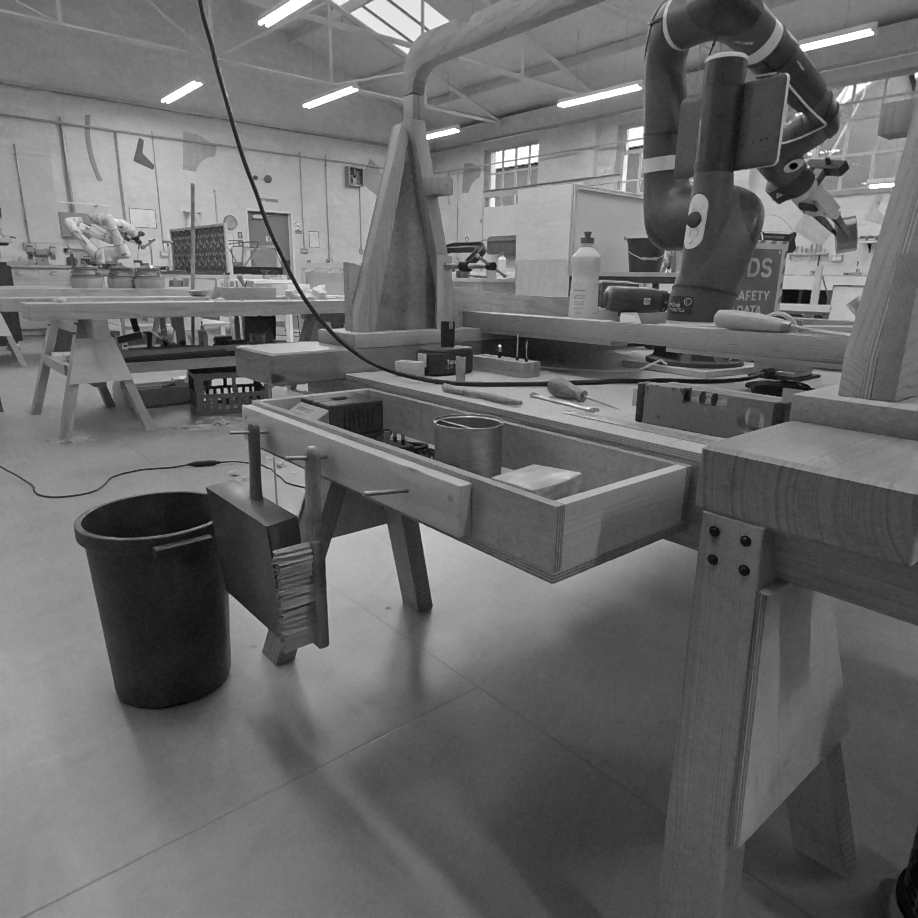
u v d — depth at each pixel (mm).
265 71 10425
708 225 1370
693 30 1367
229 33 12045
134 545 1139
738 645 706
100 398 4374
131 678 1241
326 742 1181
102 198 11313
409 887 903
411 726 1226
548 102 12806
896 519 486
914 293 627
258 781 1088
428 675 1384
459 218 15163
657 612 1662
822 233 9461
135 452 3070
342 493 1357
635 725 1239
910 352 653
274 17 7160
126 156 11410
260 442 1083
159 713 1252
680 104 1458
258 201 1271
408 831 994
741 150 1341
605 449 851
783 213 9824
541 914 867
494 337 1583
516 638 1532
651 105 1495
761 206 1395
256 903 876
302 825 1002
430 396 1135
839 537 518
